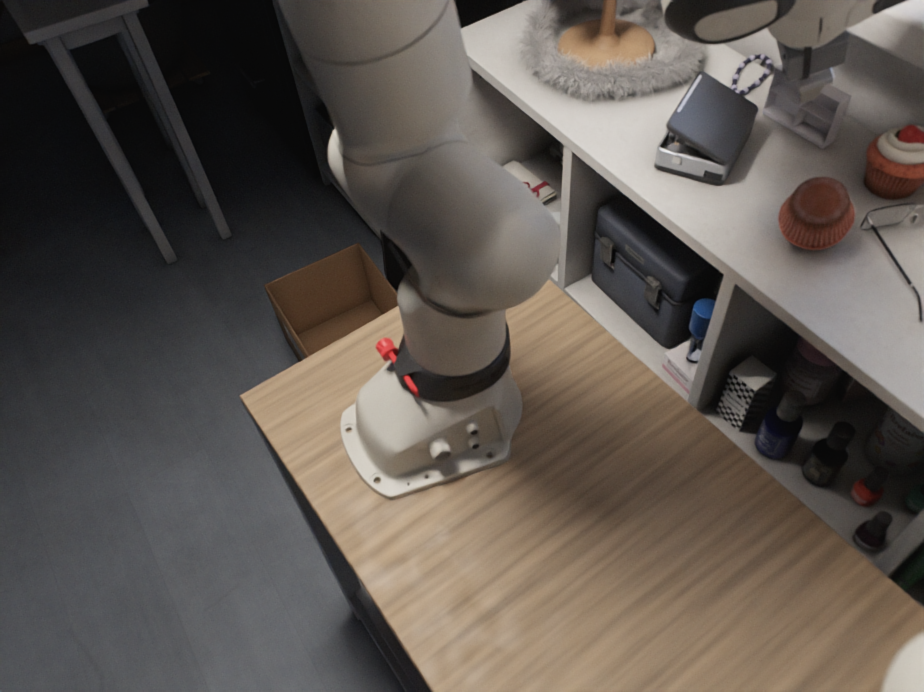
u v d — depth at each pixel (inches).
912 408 29.67
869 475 38.35
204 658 62.24
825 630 30.21
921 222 35.37
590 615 31.09
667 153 37.74
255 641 62.74
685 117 37.09
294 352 79.50
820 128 39.24
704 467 34.69
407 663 55.10
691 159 37.32
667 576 31.84
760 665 29.59
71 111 108.96
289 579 65.64
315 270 76.72
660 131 40.61
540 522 33.61
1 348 83.52
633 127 40.97
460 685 29.85
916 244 34.60
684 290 42.26
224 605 64.71
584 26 46.07
